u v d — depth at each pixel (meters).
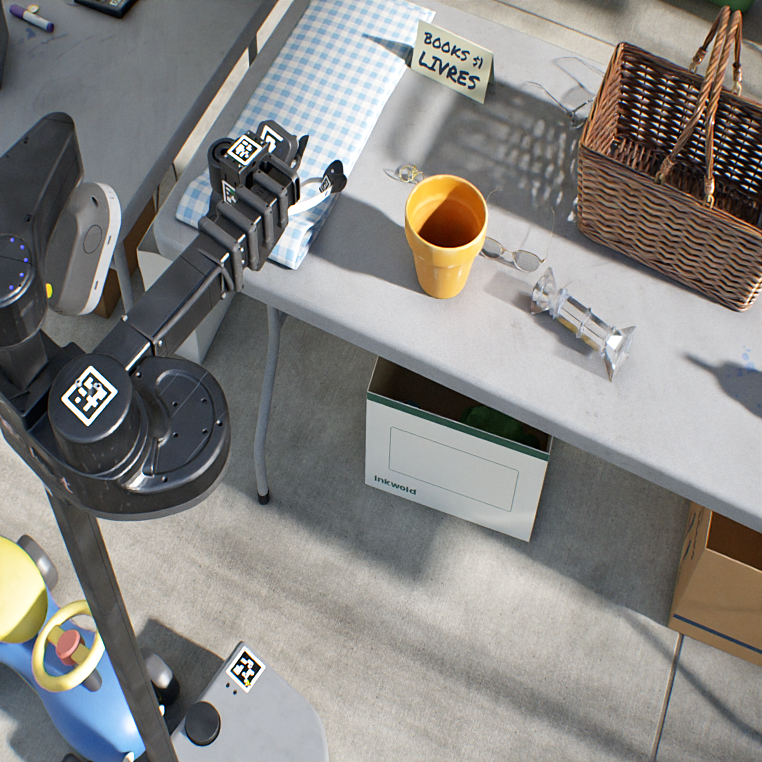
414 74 2.031
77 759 1.957
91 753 1.908
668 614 2.269
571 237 1.819
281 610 2.264
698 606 2.149
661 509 2.407
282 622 2.249
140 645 2.211
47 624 1.901
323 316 1.728
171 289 1.062
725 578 2.046
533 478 2.191
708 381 1.666
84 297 1.062
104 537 2.343
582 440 1.627
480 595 2.291
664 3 3.410
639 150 1.915
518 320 1.721
